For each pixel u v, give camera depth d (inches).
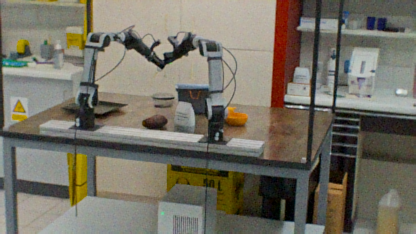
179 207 141.94
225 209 176.56
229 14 178.44
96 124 136.79
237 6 177.46
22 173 202.86
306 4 193.19
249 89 181.16
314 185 175.88
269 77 179.09
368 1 188.64
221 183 175.37
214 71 127.89
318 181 183.03
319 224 165.52
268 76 179.11
